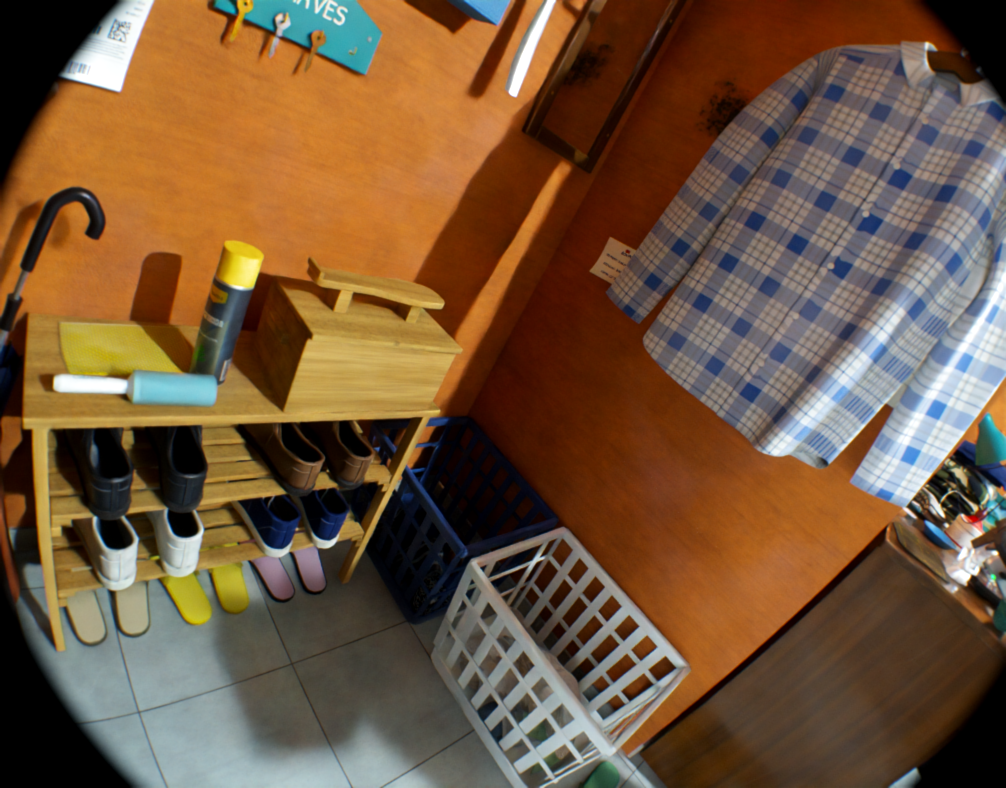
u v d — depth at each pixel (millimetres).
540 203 1241
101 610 870
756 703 1036
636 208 1223
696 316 906
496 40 896
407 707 1060
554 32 957
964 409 690
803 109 808
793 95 793
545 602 1344
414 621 1246
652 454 1186
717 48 1078
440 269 1172
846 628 927
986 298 604
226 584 1075
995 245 593
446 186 1041
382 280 892
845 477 913
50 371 600
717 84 1082
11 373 627
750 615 1023
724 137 895
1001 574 687
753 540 1027
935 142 662
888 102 700
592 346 1303
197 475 736
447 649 1240
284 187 832
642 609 1194
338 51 732
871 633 895
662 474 1168
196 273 823
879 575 894
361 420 1324
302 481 902
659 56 1167
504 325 1454
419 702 1085
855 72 726
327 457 1028
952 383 688
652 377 1189
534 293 1438
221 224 801
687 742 1137
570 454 1345
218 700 873
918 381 689
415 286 955
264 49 677
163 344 776
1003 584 693
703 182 909
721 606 1066
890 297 673
